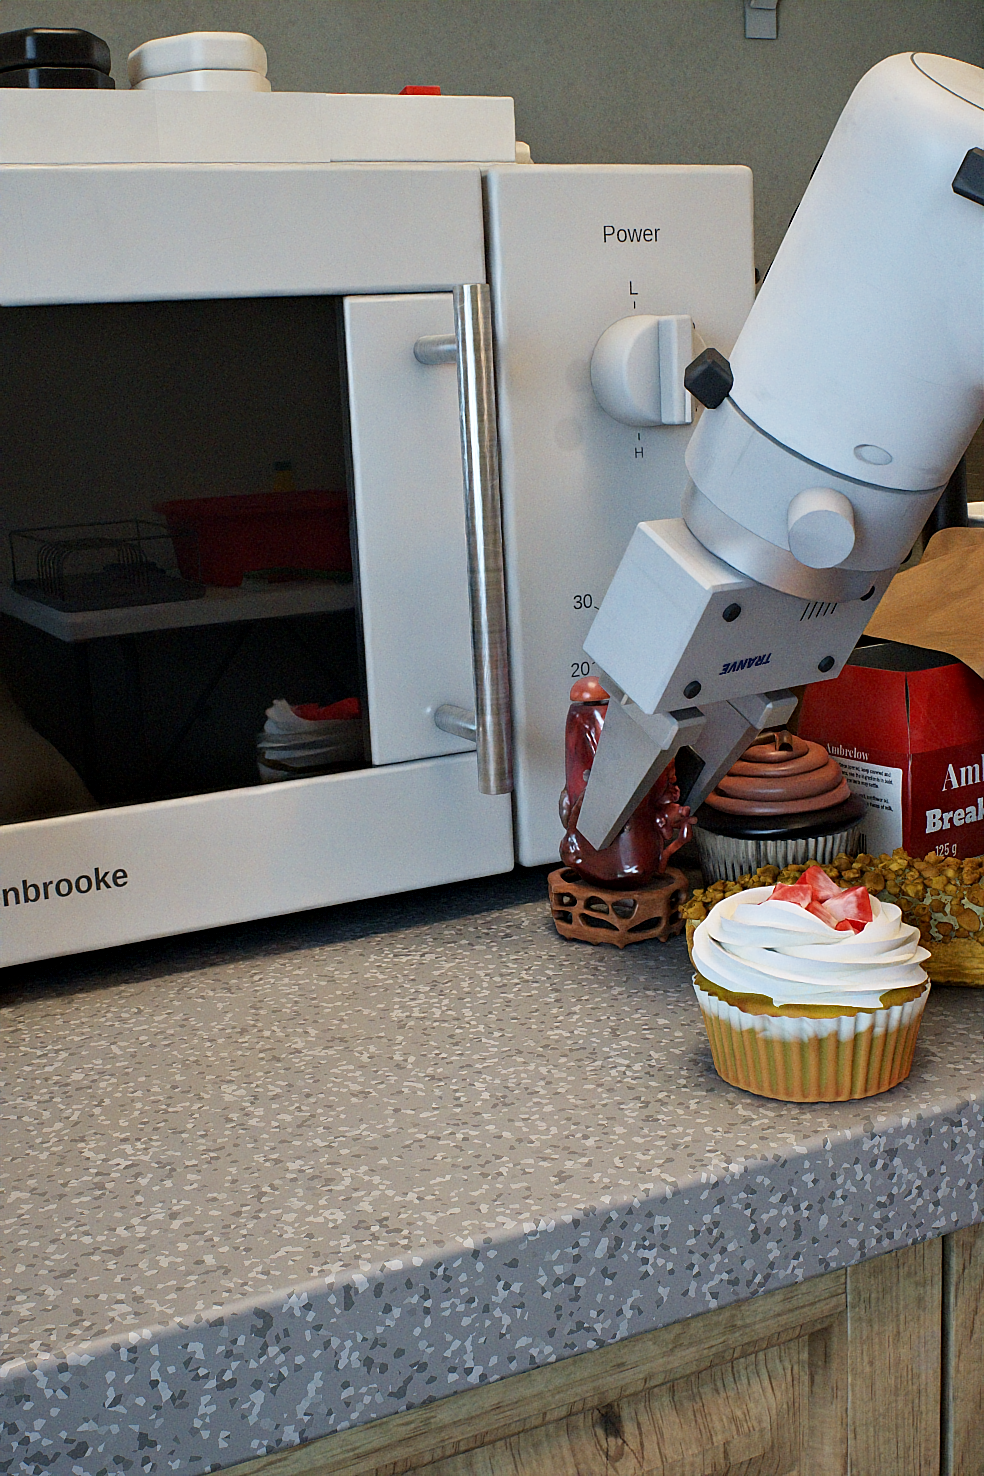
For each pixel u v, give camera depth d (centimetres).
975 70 49.3
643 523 54.5
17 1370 37.8
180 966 62.9
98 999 60.0
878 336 48.8
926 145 46.3
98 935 60.4
